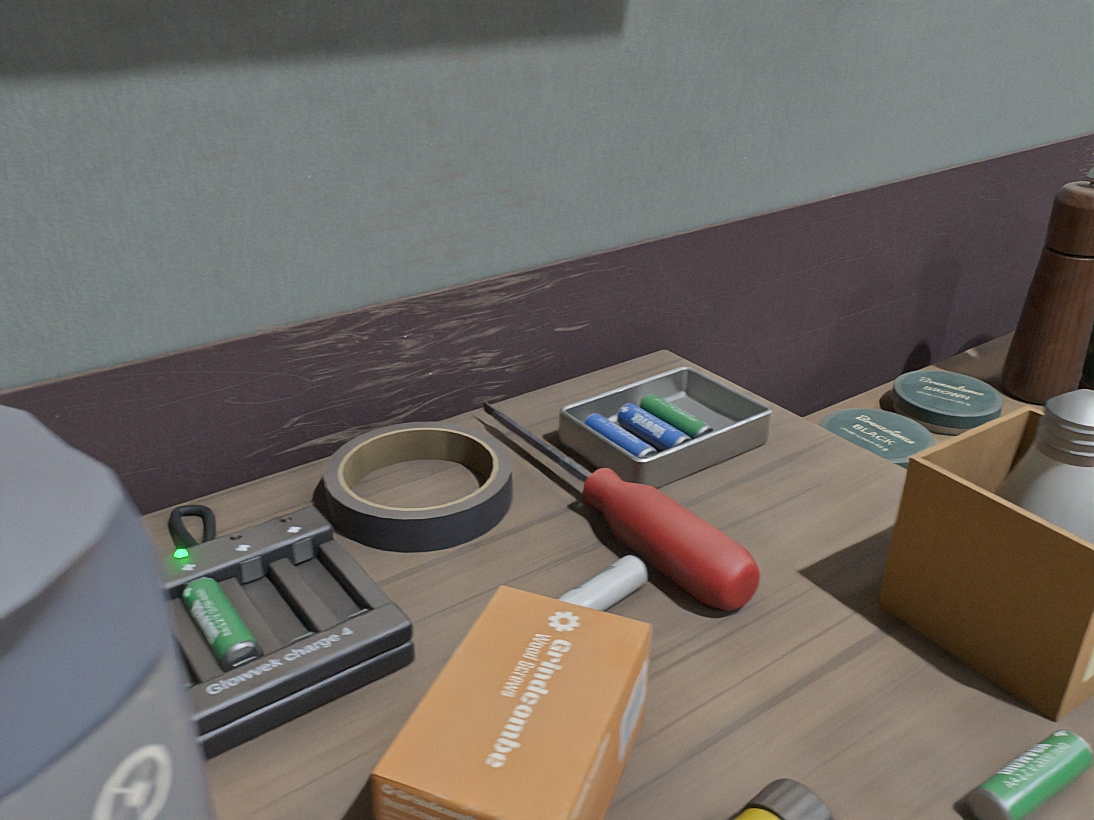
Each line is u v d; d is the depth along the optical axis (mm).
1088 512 359
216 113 422
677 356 641
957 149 773
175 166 420
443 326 534
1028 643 357
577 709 299
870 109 688
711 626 401
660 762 338
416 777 276
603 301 600
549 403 579
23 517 115
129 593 129
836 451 531
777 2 594
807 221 690
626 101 554
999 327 927
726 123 609
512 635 329
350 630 365
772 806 290
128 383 441
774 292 699
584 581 427
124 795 134
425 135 486
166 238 430
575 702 302
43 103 382
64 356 424
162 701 139
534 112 520
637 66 549
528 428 551
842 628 401
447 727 292
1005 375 772
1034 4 756
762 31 596
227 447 484
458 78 485
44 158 390
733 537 458
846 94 667
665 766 336
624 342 626
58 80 382
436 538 444
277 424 496
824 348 766
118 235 418
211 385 466
